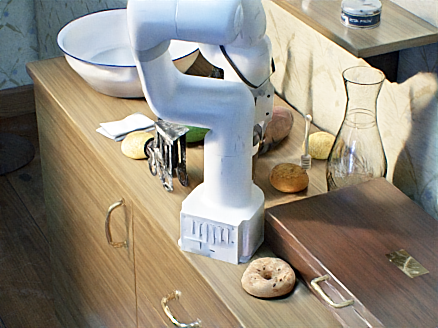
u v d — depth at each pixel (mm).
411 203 1791
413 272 1618
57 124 2367
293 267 1729
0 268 3255
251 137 1725
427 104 1846
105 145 2112
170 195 1949
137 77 2214
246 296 1684
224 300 1675
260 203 1780
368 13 1747
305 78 2218
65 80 2372
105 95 2307
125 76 2210
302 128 2177
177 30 1533
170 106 1696
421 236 1705
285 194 1952
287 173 1950
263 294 1669
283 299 1678
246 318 1636
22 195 3625
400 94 1914
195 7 1514
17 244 3368
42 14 3903
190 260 1770
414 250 1671
